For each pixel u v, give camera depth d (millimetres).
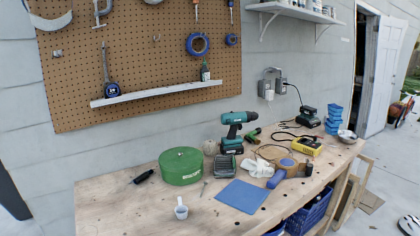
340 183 1253
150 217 694
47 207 808
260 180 888
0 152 655
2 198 1393
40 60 642
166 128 1069
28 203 756
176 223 671
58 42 664
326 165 943
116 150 960
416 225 1384
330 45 1686
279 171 866
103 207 721
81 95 783
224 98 1212
